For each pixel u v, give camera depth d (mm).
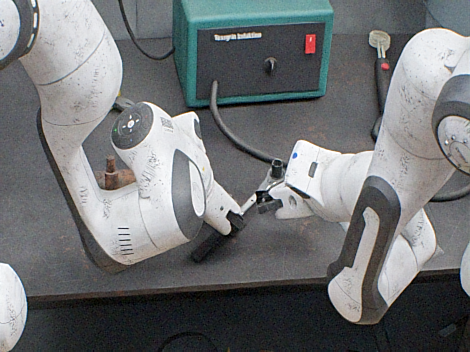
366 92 1805
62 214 1506
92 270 1415
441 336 2332
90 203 1168
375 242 1078
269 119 1721
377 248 1083
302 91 1744
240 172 1603
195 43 1629
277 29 1642
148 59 1858
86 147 1638
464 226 1527
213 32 1620
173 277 1412
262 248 1466
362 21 1958
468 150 823
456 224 1529
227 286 1412
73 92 1013
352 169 1181
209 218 1343
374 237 1078
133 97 1757
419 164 994
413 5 1945
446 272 1456
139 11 1876
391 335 2329
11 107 1721
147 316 2344
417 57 918
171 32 1919
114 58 1033
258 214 1525
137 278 1407
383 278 1161
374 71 1864
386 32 1983
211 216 1341
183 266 1430
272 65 1666
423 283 2514
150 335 2298
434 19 1722
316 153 1253
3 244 1449
